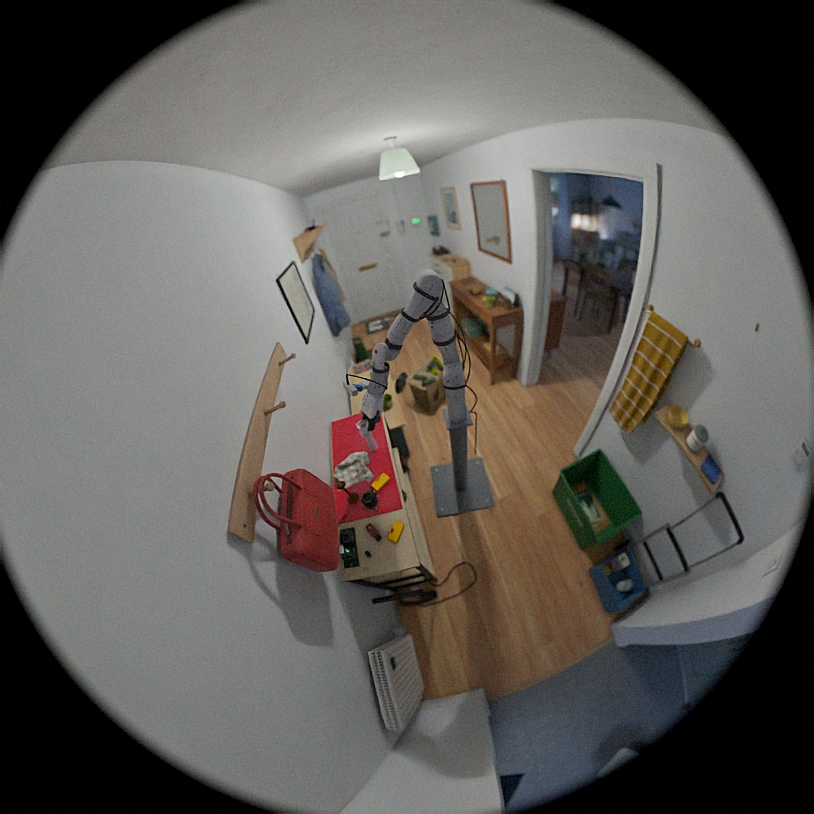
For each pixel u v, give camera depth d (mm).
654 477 913
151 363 337
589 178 3302
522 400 2299
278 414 869
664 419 727
